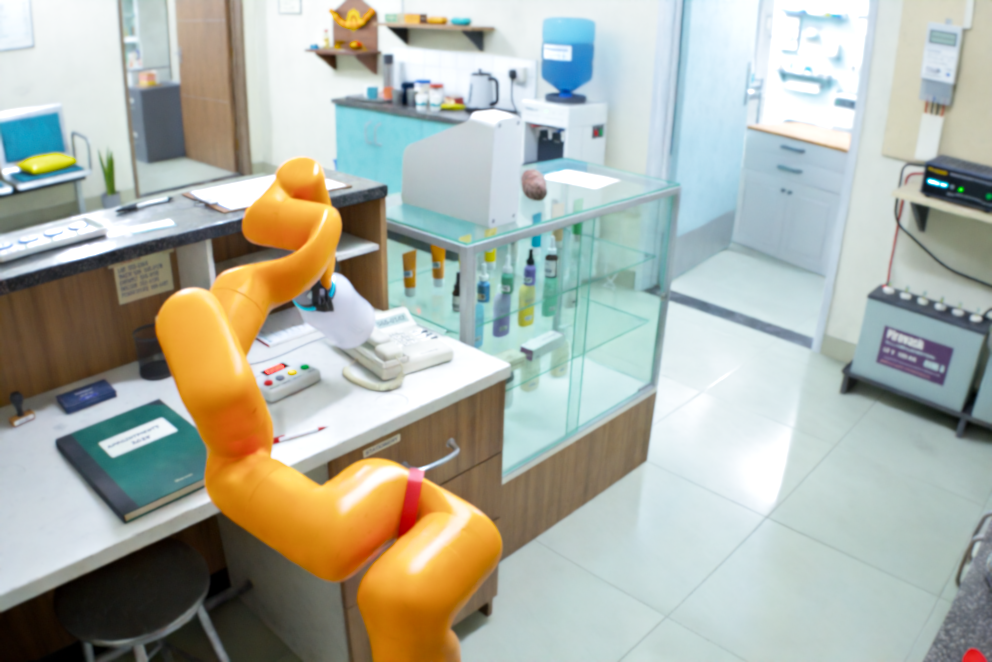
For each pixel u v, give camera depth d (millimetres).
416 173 1910
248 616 1979
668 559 2243
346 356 1699
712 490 2559
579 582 2151
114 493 1183
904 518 2402
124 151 5586
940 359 2848
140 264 1586
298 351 1714
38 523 1127
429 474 1617
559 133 3939
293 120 6020
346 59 5339
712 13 3842
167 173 6587
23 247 1357
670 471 2660
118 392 1519
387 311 1778
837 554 2249
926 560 2205
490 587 1940
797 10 8373
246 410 830
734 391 3194
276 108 6145
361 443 1428
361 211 1867
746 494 2538
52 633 1671
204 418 809
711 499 2514
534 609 2051
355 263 1948
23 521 1127
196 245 1555
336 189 1742
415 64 4855
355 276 1965
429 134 4278
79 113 5222
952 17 2660
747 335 3712
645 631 1978
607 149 4065
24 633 1613
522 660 1884
